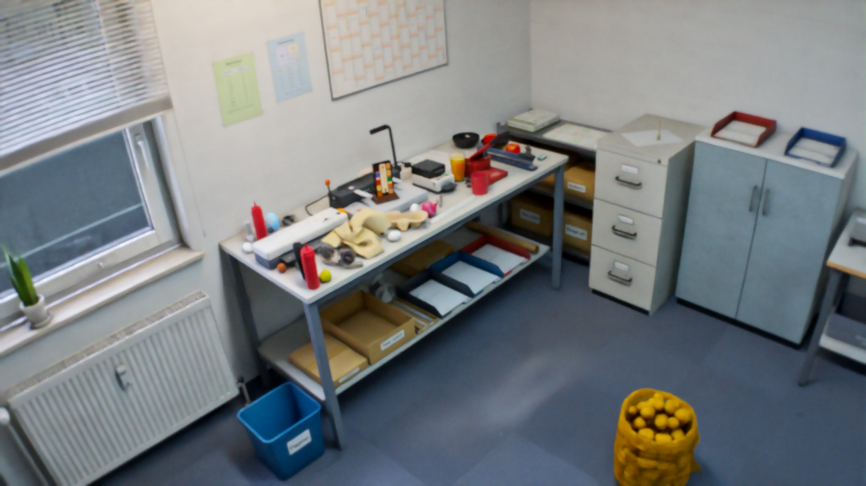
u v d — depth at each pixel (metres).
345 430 2.978
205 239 2.802
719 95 3.320
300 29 2.812
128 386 2.561
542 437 2.853
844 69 2.747
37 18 1.903
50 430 2.321
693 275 3.461
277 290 3.208
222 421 3.065
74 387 2.364
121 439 2.599
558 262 3.798
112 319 2.562
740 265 3.214
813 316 3.264
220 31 2.525
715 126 3.087
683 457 2.314
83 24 2.030
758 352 3.219
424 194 3.052
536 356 3.368
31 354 2.313
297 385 2.928
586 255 4.017
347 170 3.304
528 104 4.296
